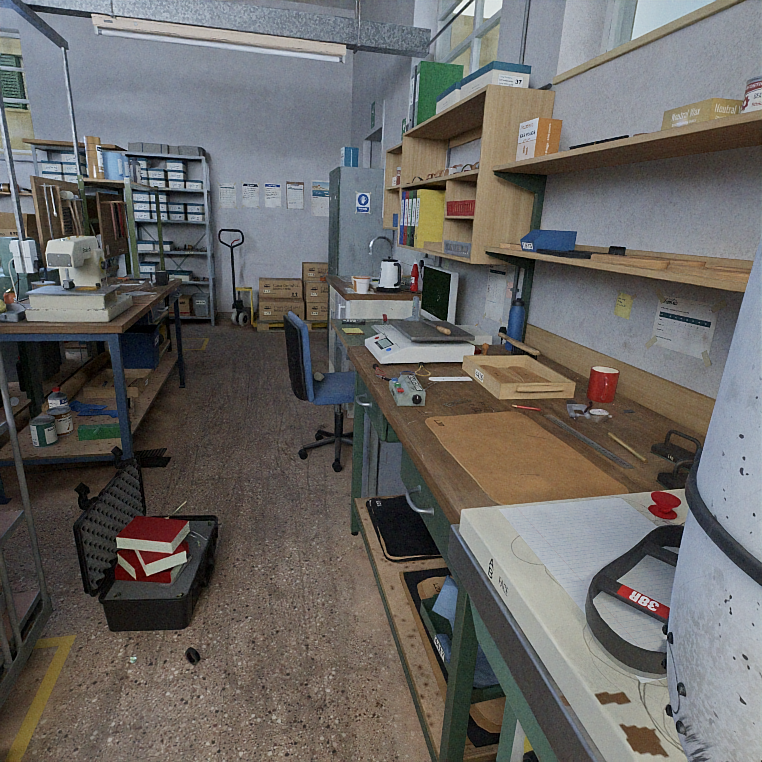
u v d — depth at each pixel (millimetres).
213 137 6146
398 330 1936
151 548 1708
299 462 2940
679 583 149
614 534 691
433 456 1122
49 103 5693
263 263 6727
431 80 2783
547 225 2060
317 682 1554
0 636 1294
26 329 2162
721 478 128
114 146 5379
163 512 2393
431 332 1866
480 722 1229
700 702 135
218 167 6259
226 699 1486
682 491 816
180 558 1718
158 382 3467
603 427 1332
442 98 2470
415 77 2848
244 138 6222
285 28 3201
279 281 6425
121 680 1531
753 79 981
